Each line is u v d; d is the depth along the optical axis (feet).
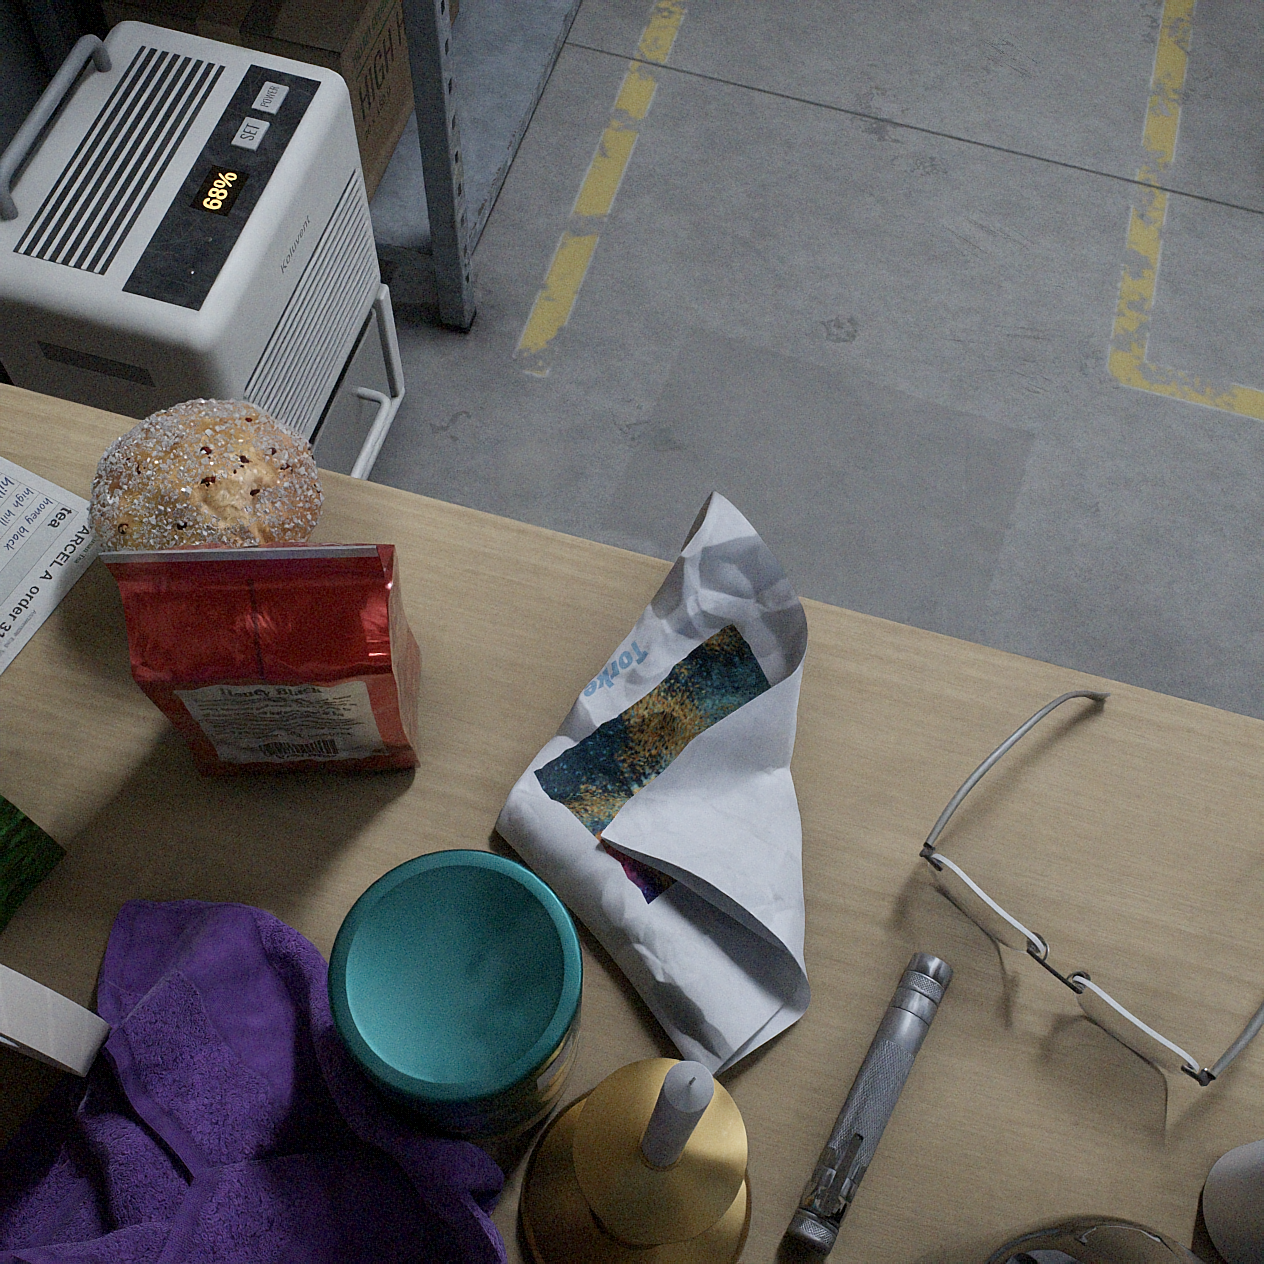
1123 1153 1.899
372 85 5.412
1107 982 2.001
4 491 2.240
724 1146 1.373
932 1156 1.883
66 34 5.121
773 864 1.960
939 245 6.372
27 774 2.039
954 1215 1.852
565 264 6.190
